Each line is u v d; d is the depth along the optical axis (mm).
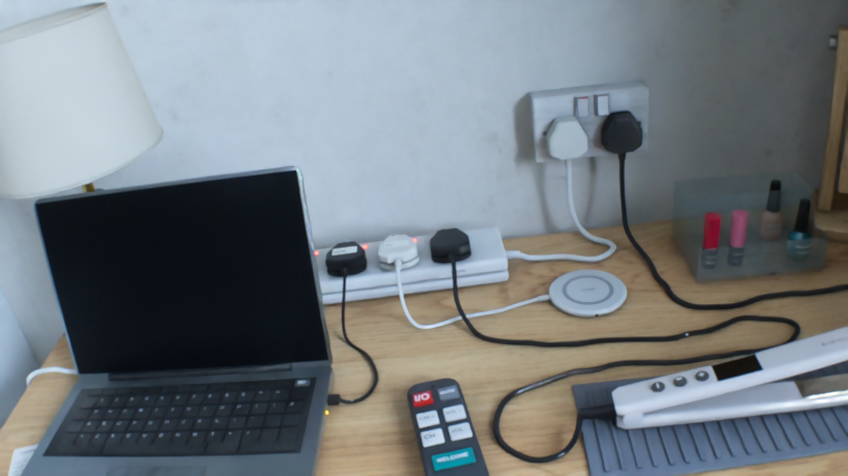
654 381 579
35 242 931
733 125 853
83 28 636
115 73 675
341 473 587
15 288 970
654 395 564
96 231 682
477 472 545
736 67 815
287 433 619
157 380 713
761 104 839
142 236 680
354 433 630
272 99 835
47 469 603
